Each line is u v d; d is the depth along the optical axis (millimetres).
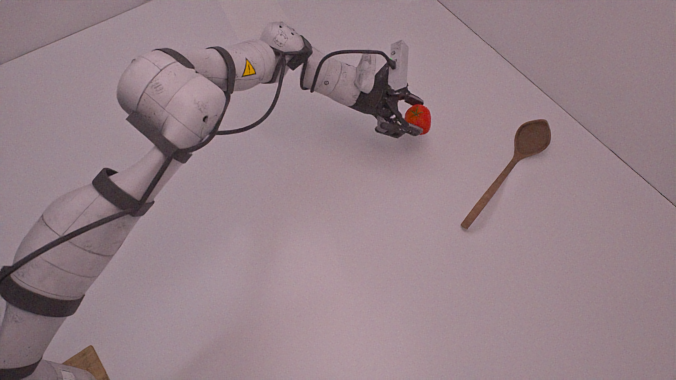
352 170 1042
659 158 1008
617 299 934
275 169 1034
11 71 1123
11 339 507
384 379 844
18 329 508
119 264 919
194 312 883
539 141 1051
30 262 506
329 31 1233
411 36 1238
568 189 1045
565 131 1119
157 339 858
